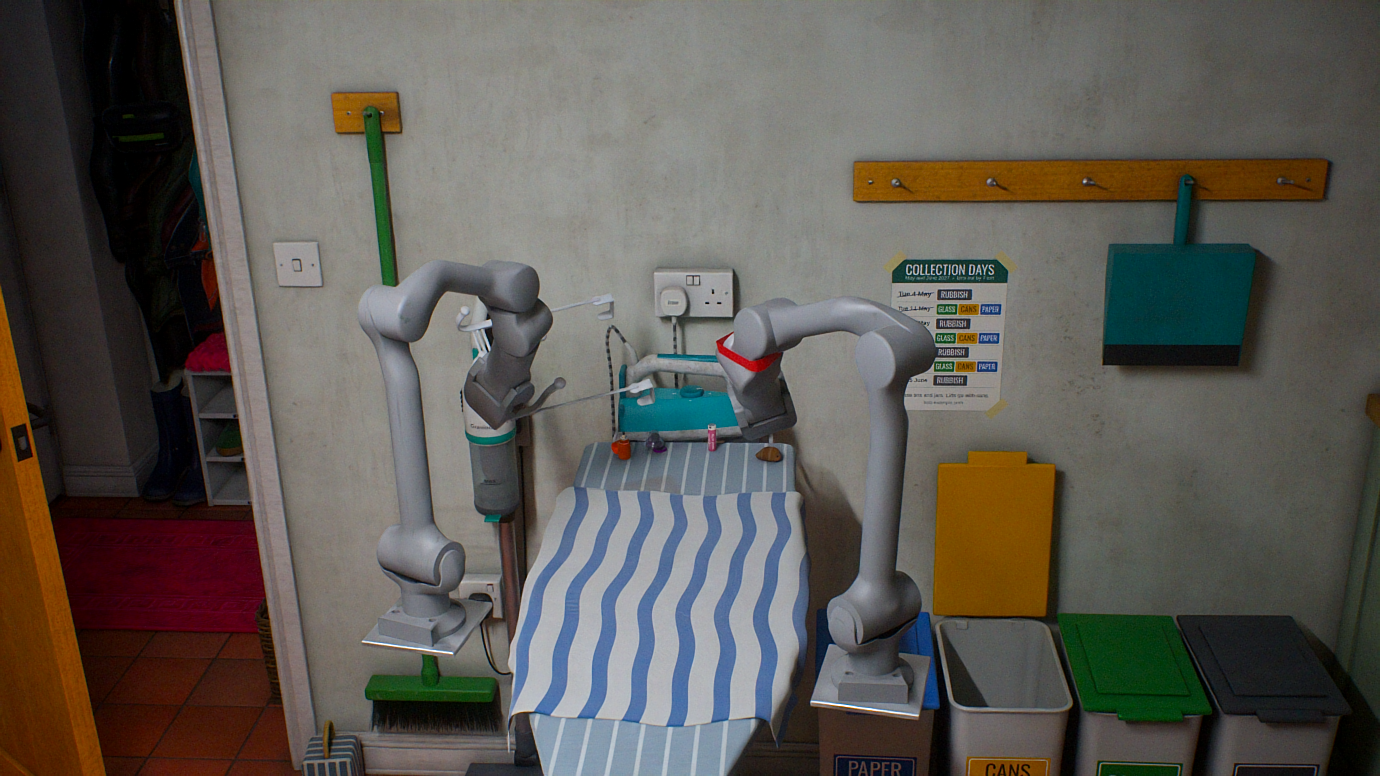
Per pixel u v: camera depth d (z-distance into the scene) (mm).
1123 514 2791
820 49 2491
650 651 1940
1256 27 2428
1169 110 2490
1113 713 2520
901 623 1817
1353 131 2483
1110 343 2593
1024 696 2865
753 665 1903
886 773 2610
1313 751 2536
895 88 2508
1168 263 2518
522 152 2597
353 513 2907
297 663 3034
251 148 2628
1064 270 2612
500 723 3080
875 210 2593
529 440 2809
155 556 4063
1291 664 2611
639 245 2649
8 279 4127
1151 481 2761
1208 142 2507
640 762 1718
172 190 4125
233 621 3720
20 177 4076
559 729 1782
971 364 2692
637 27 2498
